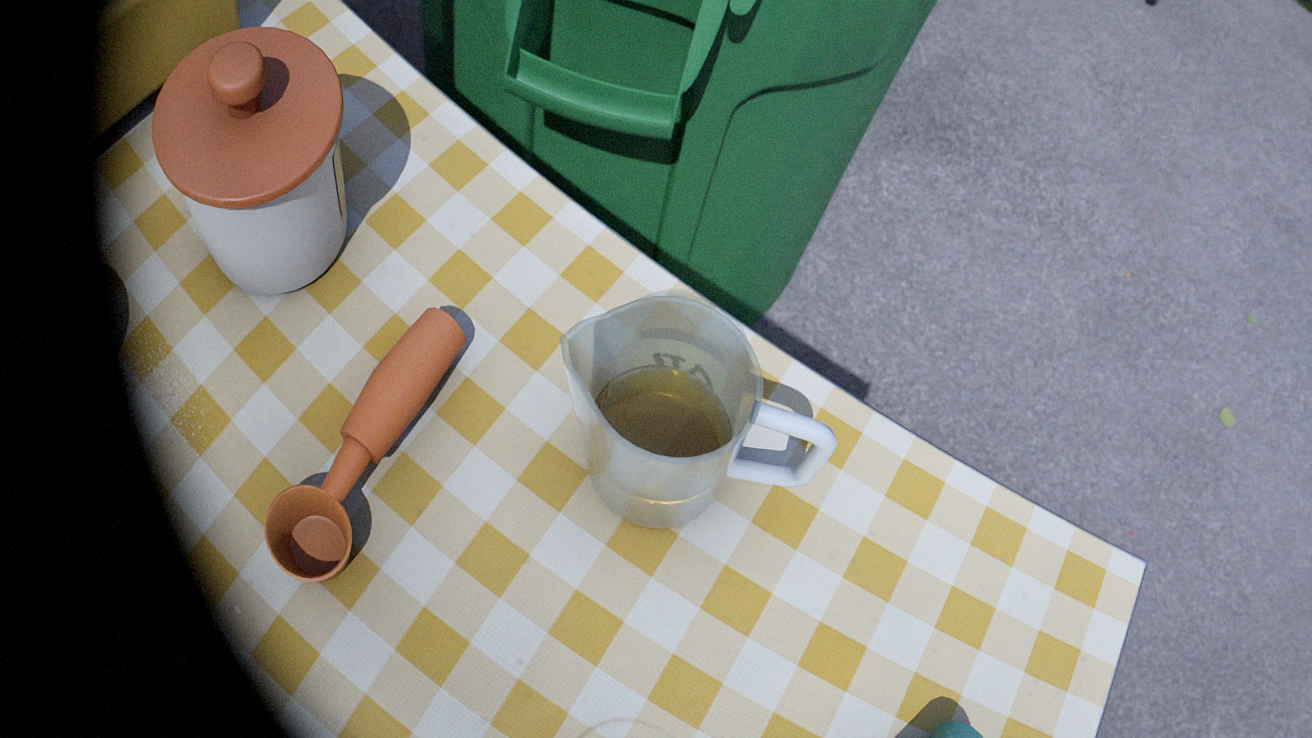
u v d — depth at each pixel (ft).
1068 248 5.423
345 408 0.943
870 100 3.125
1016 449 4.302
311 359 0.946
